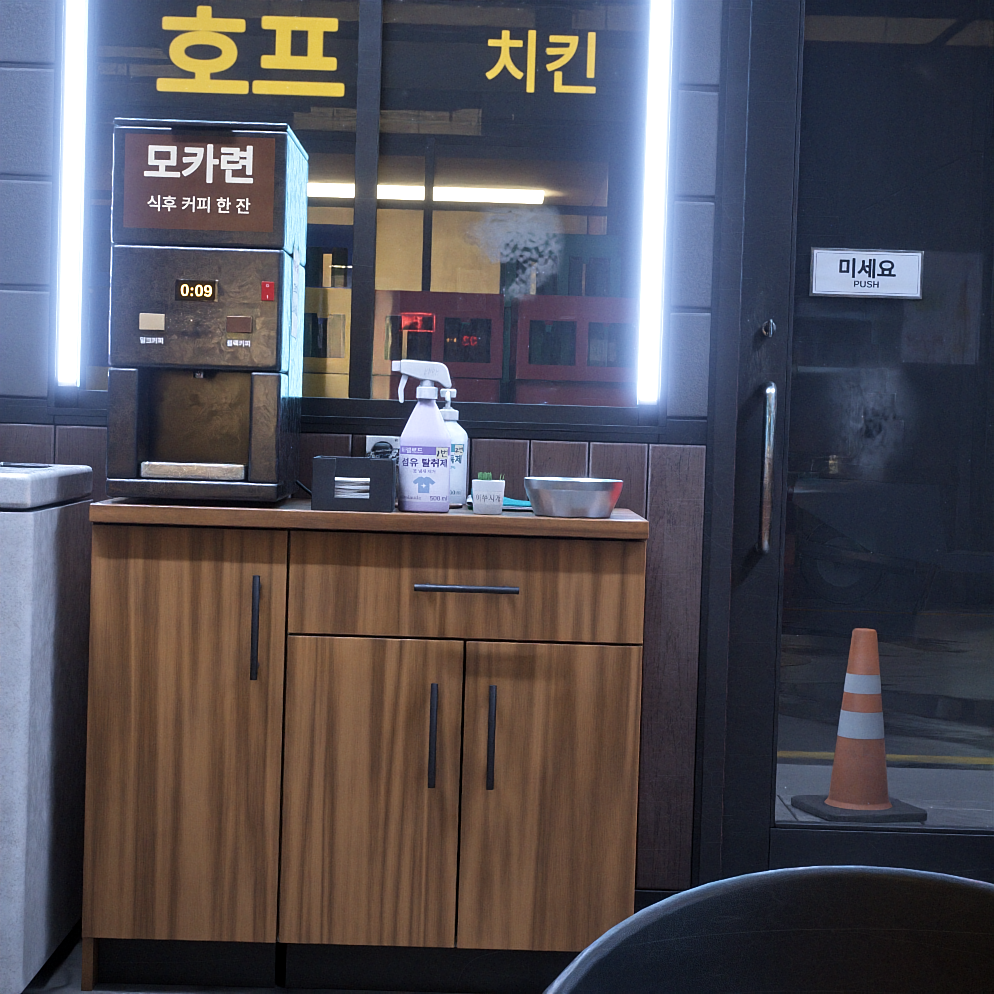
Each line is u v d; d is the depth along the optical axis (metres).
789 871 1.205
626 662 3.386
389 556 3.377
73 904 3.651
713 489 3.804
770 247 3.899
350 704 3.385
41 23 3.767
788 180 3.895
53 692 3.415
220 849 3.393
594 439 3.801
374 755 3.389
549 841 3.396
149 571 3.375
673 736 3.822
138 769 3.387
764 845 3.942
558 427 3.798
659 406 3.799
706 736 3.821
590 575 3.380
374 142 3.823
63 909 3.561
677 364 3.797
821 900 1.205
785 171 3.894
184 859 3.393
